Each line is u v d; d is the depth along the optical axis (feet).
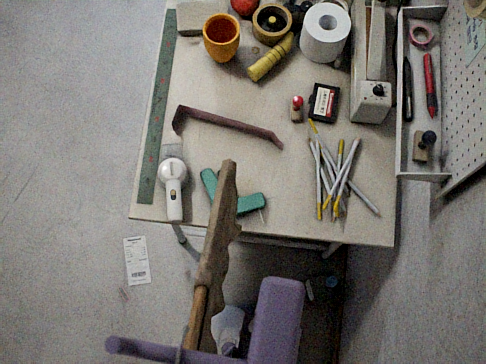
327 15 4.243
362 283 5.335
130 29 7.284
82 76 7.101
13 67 7.135
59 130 6.905
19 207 6.643
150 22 7.313
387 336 4.209
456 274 2.982
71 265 6.468
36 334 6.253
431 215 3.535
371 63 4.116
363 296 5.220
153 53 7.191
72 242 6.539
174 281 6.433
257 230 4.126
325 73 4.463
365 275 5.249
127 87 7.062
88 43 7.228
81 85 7.067
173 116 4.354
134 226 6.597
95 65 7.143
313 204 4.180
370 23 4.369
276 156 4.276
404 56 3.436
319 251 6.538
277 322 1.457
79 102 7.005
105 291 6.394
